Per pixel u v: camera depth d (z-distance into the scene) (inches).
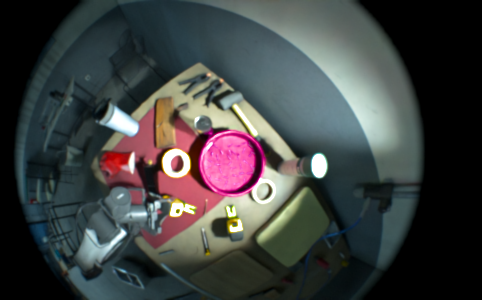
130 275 35.20
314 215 17.86
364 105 6.04
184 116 21.48
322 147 15.74
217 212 19.35
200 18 13.47
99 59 40.38
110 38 34.73
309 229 17.44
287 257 16.57
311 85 10.89
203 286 16.22
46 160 33.46
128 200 9.35
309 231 17.38
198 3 10.23
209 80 22.69
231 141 20.22
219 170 19.47
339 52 5.12
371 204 8.89
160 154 20.41
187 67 35.07
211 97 21.17
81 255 4.18
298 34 7.11
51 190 39.20
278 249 16.91
